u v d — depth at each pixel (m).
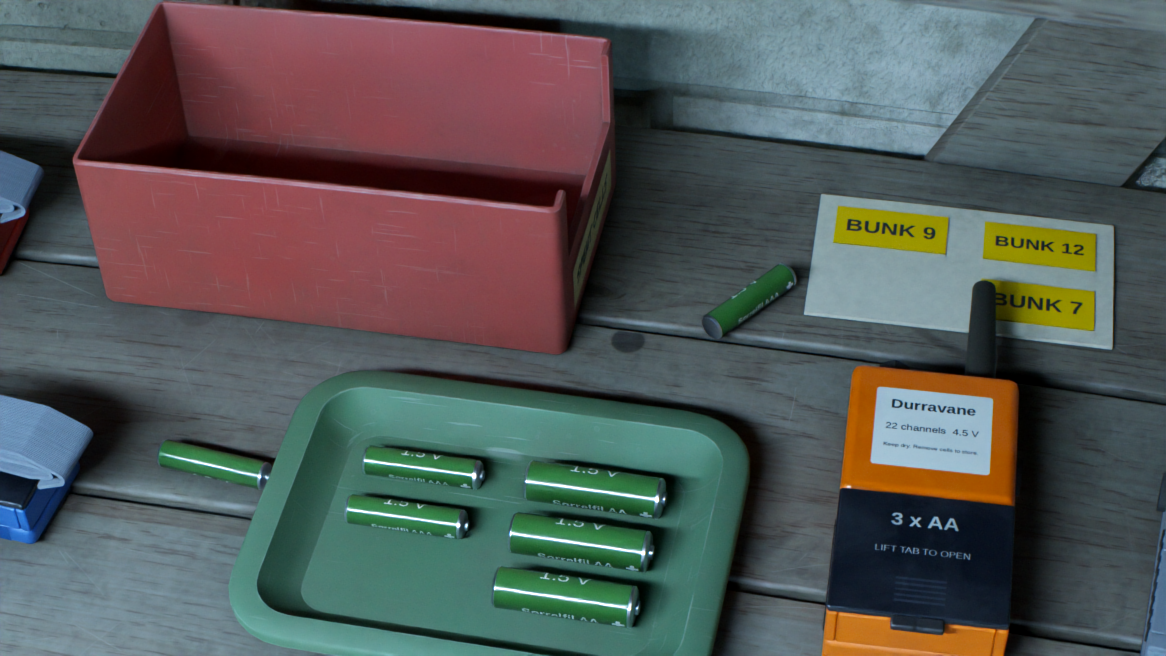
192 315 0.893
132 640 0.795
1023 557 0.773
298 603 0.789
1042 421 0.810
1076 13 0.421
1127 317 0.838
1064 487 0.790
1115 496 0.785
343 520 0.812
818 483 0.804
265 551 0.792
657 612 0.771
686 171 0.914
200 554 0.815
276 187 0.826
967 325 0.842
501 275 0.830
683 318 0.862
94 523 0.831
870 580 0.735
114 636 0.797
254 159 0.942
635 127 0.935
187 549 0.818
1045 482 0.792
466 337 0.862
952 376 0.787
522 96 0.889
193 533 0.822
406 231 0.825
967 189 0.891
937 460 0.764
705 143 0.924
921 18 0.876
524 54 0.872
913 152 0.932
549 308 0.837
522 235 0.811
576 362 0.854
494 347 0.863
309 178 0.931
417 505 0.800
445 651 0.756
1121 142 0.867
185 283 0.881
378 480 0.822
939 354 0.836
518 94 0.889
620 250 0.889
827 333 0.849
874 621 0.731
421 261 0.836
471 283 0.838
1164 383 0.815
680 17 0.911
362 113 0.920
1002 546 0.738
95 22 1.001
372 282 0.852
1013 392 0.780
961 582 0.730
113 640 0.796
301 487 0.813
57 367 0.884
